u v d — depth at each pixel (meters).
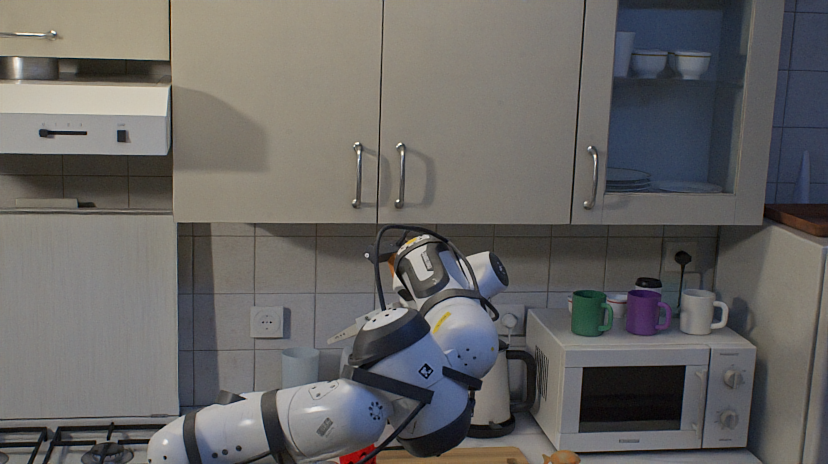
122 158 2.681
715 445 2.651
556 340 2.611
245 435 1.579
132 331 2.717
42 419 2.719
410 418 1.510
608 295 2.830
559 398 2.584
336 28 2.366
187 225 2.740
